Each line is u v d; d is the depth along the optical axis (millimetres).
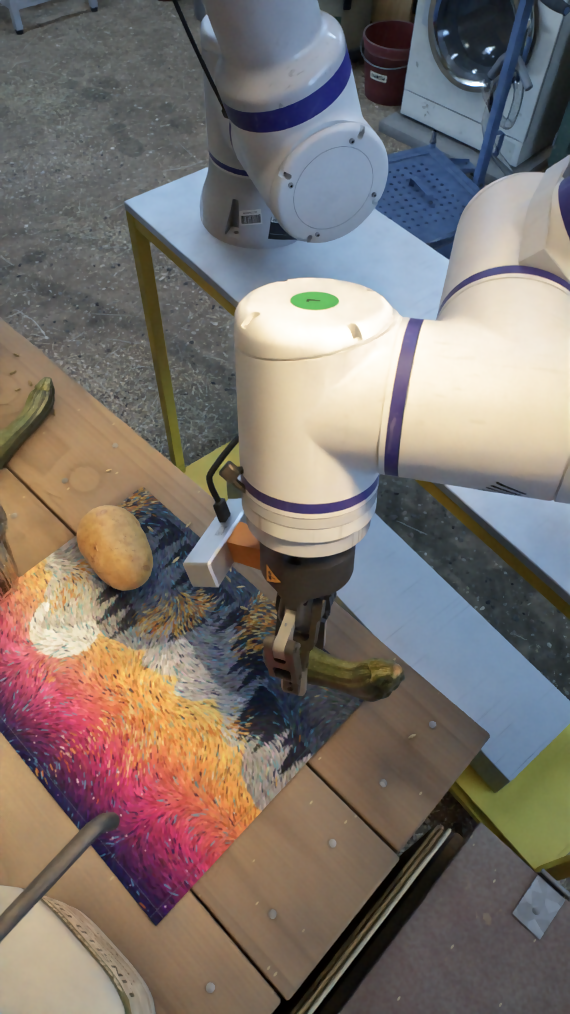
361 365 401
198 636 761
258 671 740
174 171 2870
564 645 1732
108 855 640
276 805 668
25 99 3170
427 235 2357
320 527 469
